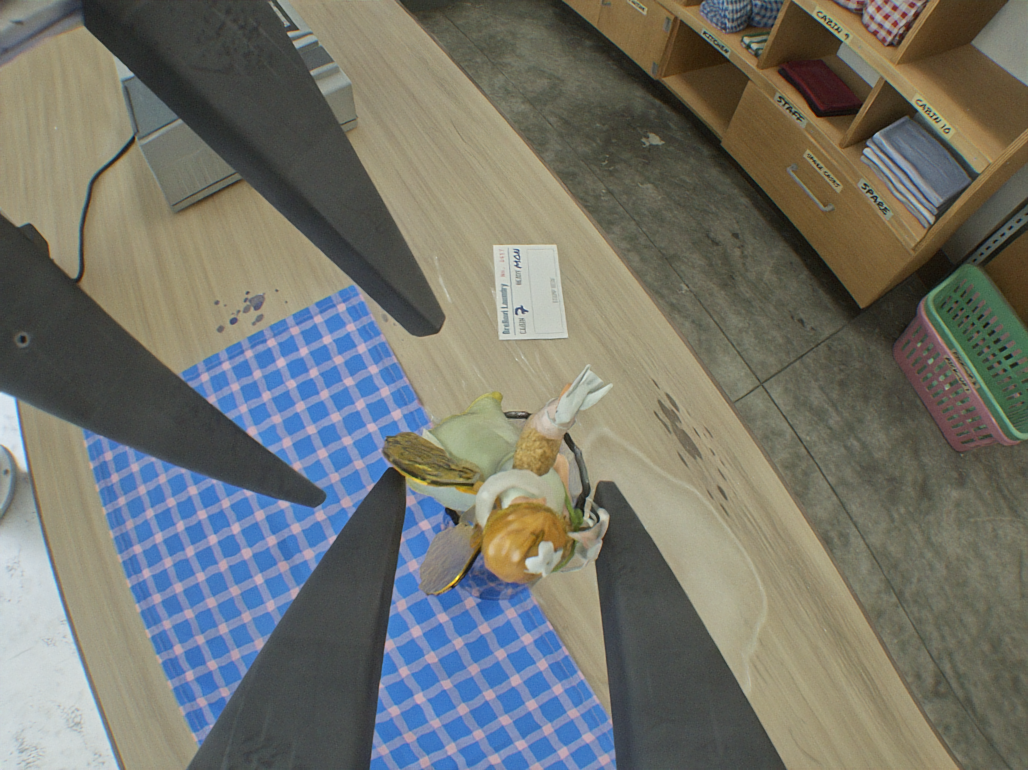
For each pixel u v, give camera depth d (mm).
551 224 590
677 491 489
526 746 398
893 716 412
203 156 531
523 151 629
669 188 1835
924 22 1014
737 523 481
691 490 490
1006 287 1666
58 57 688
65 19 103
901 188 1323
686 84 1914
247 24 119
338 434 487
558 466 160
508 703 412
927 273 1744
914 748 401
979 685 1248
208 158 537
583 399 134
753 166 1730
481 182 607
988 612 1331
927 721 410
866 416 1558
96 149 610
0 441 627
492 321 541
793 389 1575
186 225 566
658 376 531
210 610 420
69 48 698
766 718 413
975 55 1213
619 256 580
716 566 465
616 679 117
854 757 398
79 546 428
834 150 1423
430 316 151
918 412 1577
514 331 537
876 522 1431
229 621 418
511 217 591
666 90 1995
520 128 1896
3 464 606
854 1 1165
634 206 1791
